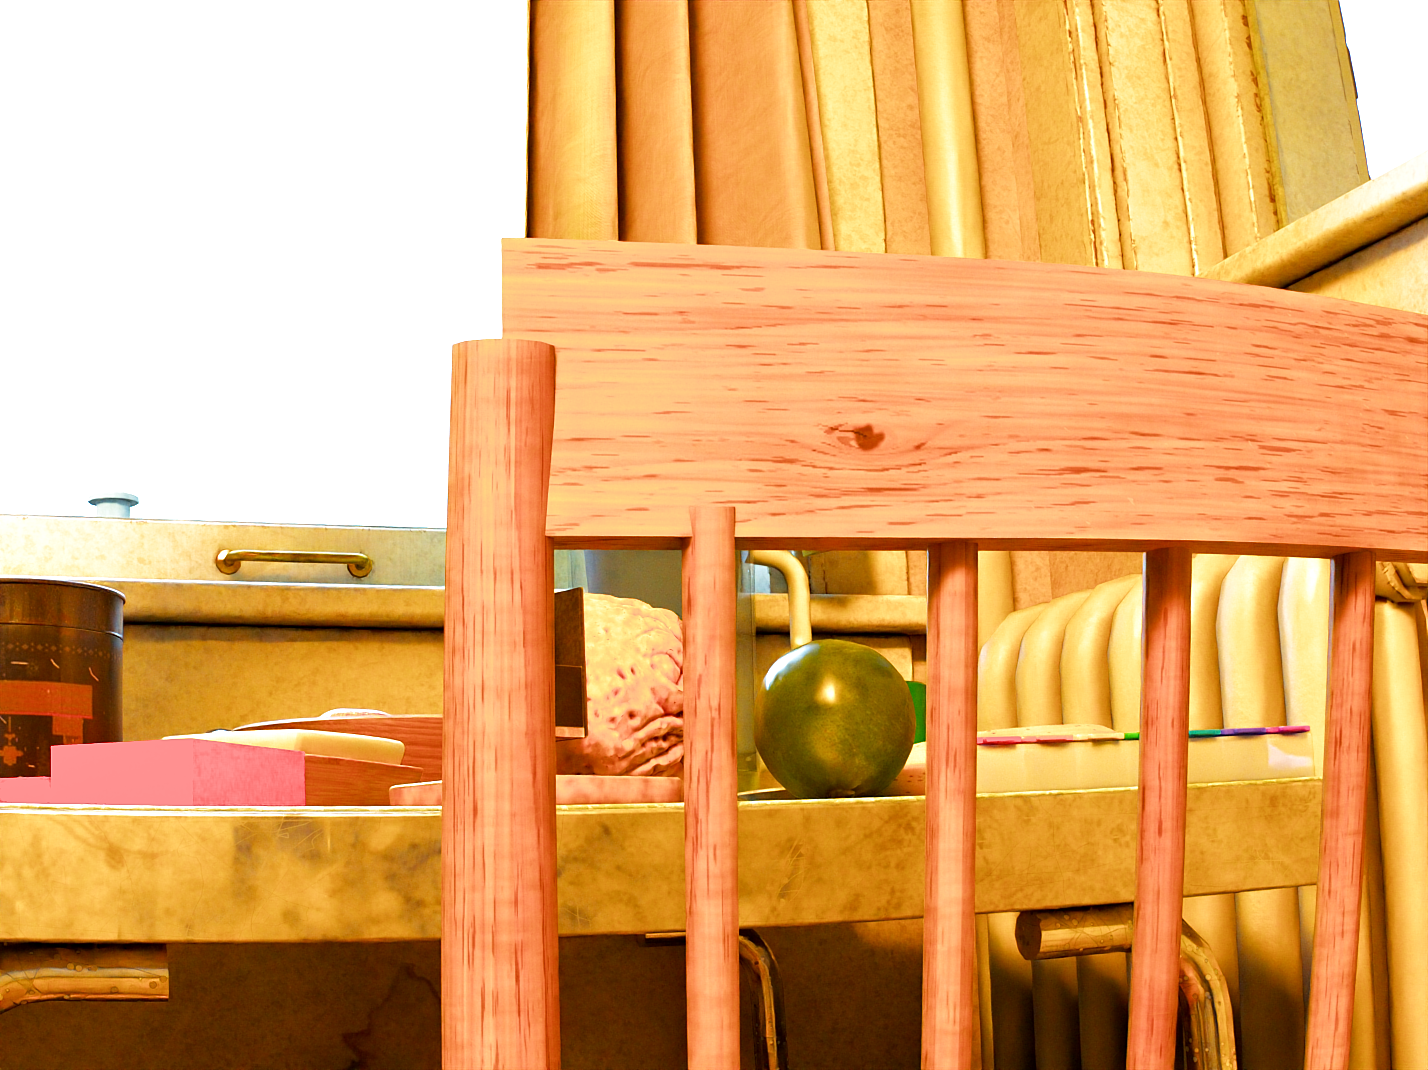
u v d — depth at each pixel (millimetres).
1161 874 499
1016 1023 1306
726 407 466
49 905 613
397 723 1103
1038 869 756
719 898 452
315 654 1383
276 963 1340
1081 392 492
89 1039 1275
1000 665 1361
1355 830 523
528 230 1513
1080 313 498
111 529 1454
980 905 743
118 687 935
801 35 1589
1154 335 504
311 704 1374
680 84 1459
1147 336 503
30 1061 1255
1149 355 502
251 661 1364
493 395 444
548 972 438
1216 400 507
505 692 437
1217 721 1122
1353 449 526
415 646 1413
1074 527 483
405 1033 1363
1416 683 1037
